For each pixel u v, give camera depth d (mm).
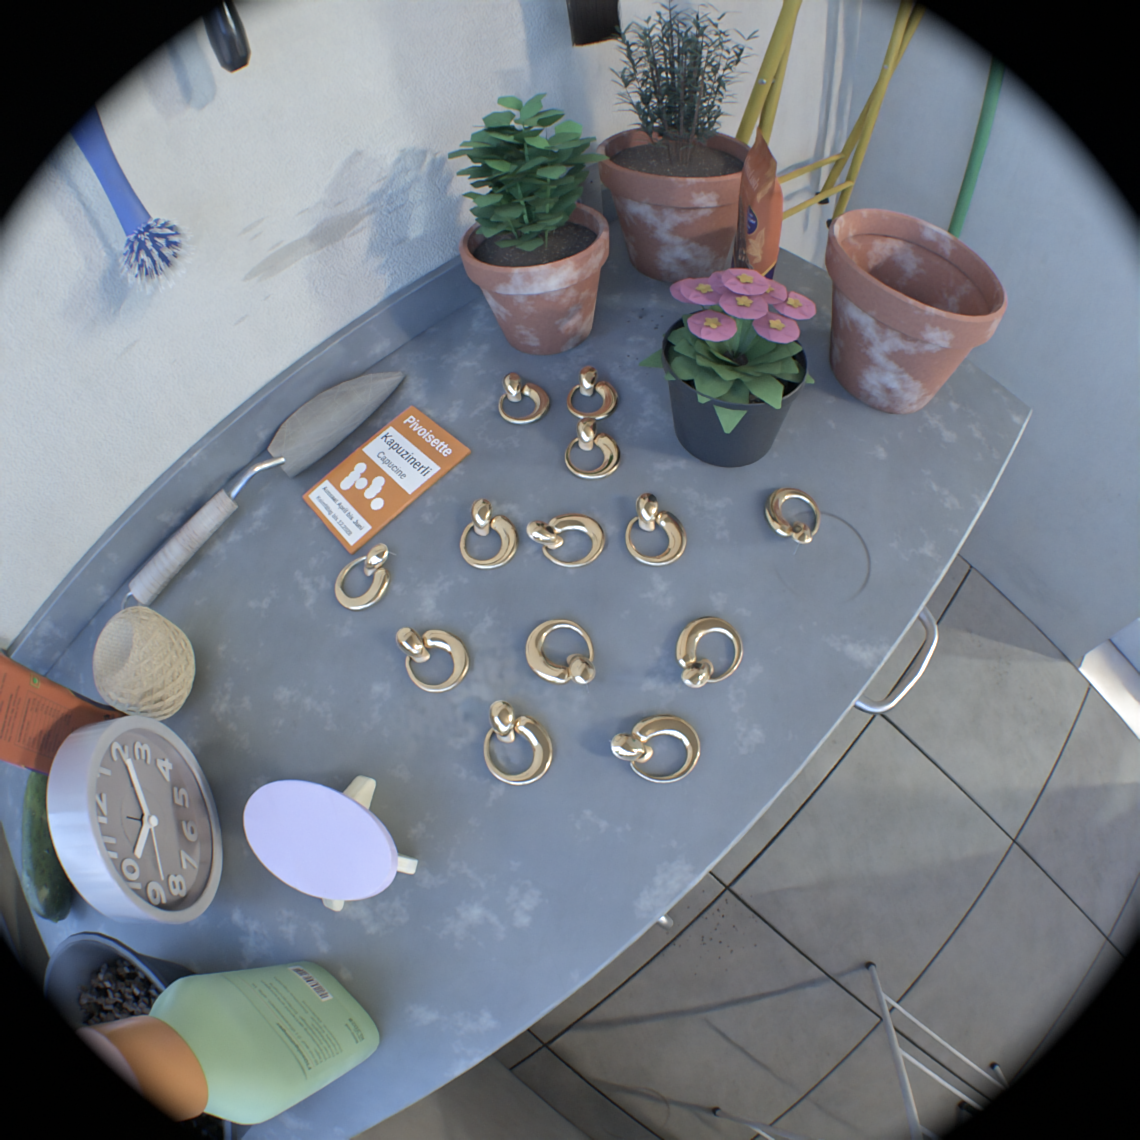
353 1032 242
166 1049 127
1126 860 866
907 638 1233
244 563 429
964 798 1048
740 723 342
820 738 331
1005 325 813
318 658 386
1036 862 942
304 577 417
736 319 363
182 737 366
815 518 396
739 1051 874
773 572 383
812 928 980
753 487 414
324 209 378
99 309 290
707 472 424
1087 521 897
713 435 390
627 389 467
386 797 340
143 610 349
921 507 395
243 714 372
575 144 319
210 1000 176
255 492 461
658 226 461
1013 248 688
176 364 373
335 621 398
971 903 935
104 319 299
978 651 1193
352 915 306
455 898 309
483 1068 834
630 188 427
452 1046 265
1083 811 962
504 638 381
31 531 339
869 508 398
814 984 922
